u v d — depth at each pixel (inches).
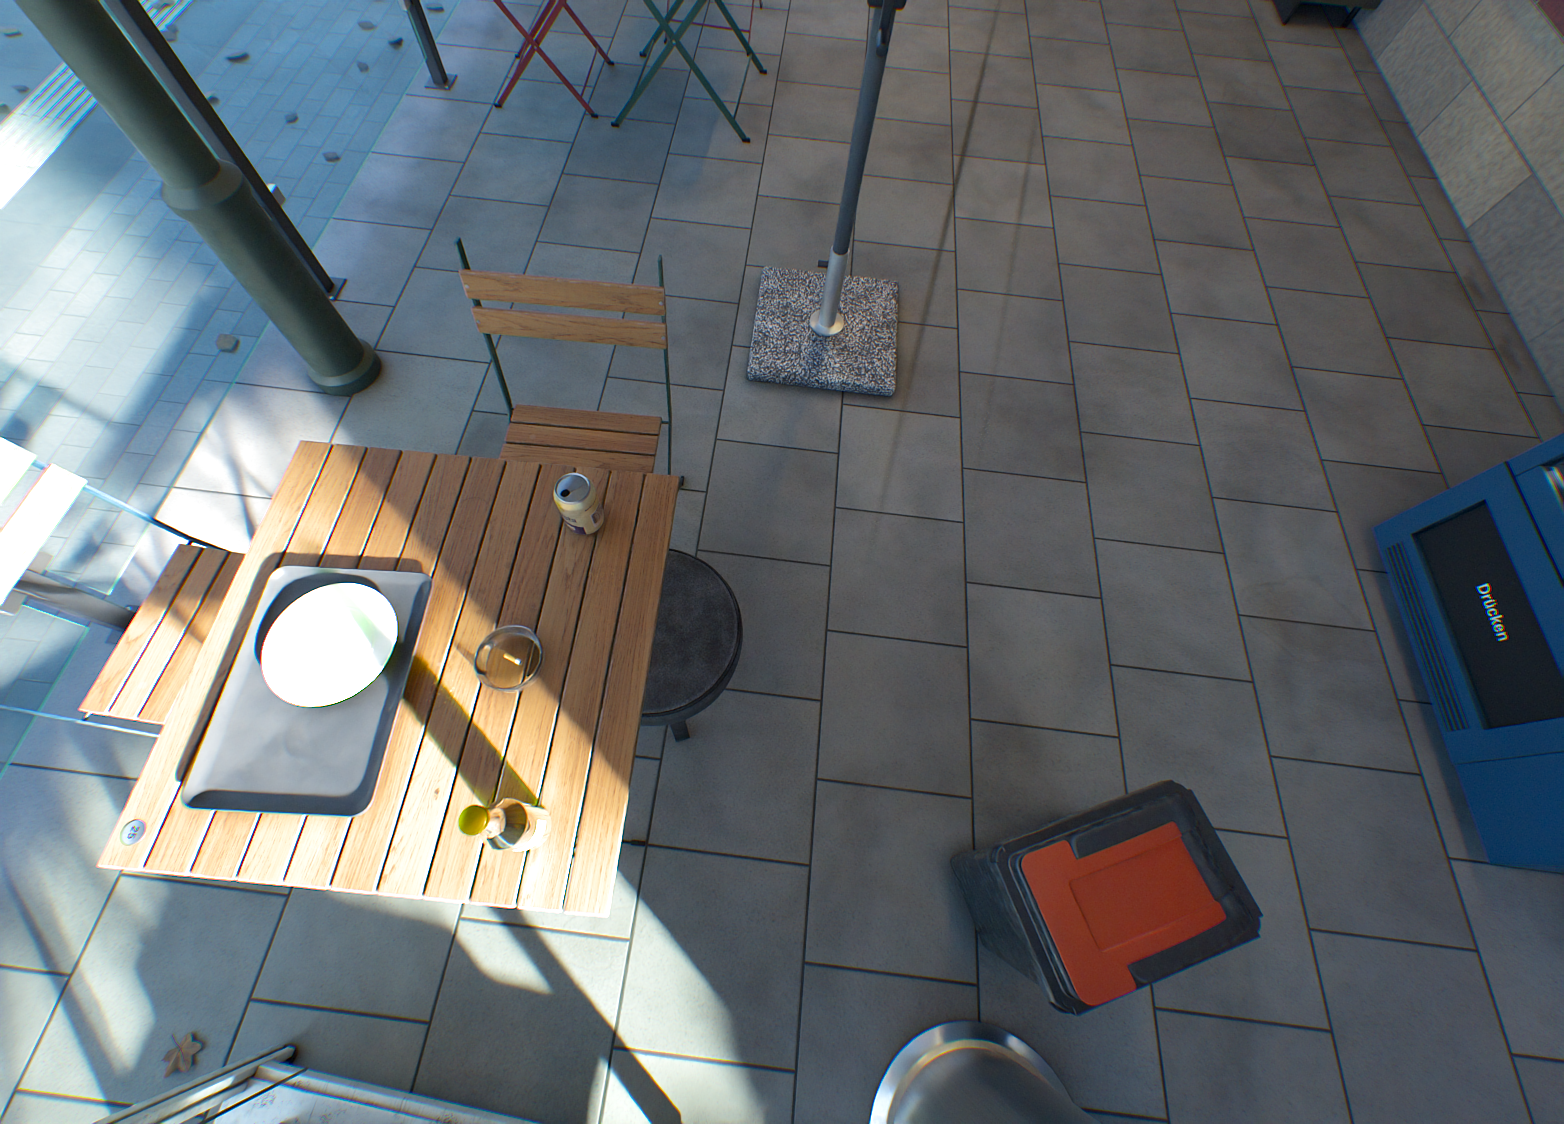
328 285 90.05
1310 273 99.89
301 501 44.19
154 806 35.71
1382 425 87.43
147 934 57.24
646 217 99.73
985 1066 50.17
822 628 71.94
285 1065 50.26
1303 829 64.68
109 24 49.57
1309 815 65.28
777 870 61.32
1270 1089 55.45
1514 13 102.14
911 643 71.57
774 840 62.43
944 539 77.36
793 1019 56.33
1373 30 128.07
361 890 34.33
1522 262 96.79
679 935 58.73
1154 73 122.17
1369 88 122.71
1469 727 64.22
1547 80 96.38
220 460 78.32
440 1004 55.85
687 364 87.48
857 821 63.45
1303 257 101.42
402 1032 54.91
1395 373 91.59
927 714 68.24
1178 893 44.22
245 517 75.16
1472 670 64.99
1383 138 115.91
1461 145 107.98
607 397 84.59
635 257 95.90
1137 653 72.06
